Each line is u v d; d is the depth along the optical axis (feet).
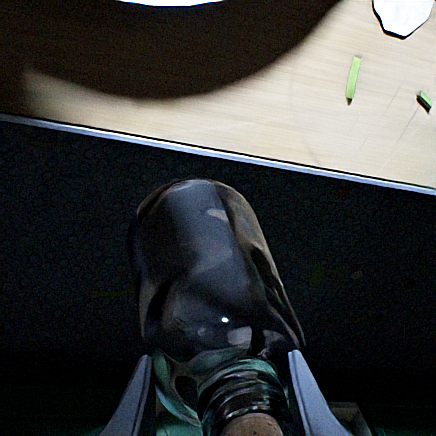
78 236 5.533
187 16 1.342
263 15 1.379
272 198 5.801
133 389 0.665
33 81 1.336
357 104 1.545
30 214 5.318
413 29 1.471
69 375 6.254
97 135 1.435
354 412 6.937
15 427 5.476
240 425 0.636
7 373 6.051
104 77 1.367
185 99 1.436
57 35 1.300
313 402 0.641
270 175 5.670
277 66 1.446
